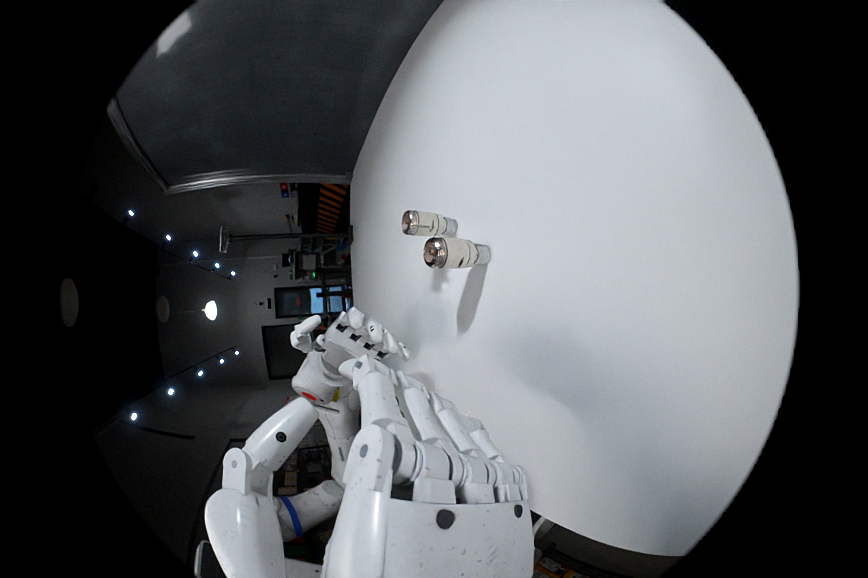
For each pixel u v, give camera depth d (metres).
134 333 2.275
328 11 0.164
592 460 0.097
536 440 0.142
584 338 0.116
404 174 0.343
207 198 2.977
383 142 0.446
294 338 0.230
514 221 0.162
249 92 0.293
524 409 0.157
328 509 0.331
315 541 0.902
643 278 0.083
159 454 0.948
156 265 3.613
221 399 3.749
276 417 0.054
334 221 1.627
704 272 0.050
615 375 0.095
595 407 0.104
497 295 0.184
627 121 0.070
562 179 0.120
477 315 0.208
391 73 0.379
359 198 0.668
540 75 0.110
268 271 5.802
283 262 5.902
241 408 3.569
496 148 0.167
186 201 2.684
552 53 0.092
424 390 0.100
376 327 0.197
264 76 0.270
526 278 0.156
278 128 0.465
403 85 0.341
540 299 0.146
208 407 3.137
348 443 0.393
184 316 4.204
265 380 5.401
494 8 0.111
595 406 0.104
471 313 0.216
